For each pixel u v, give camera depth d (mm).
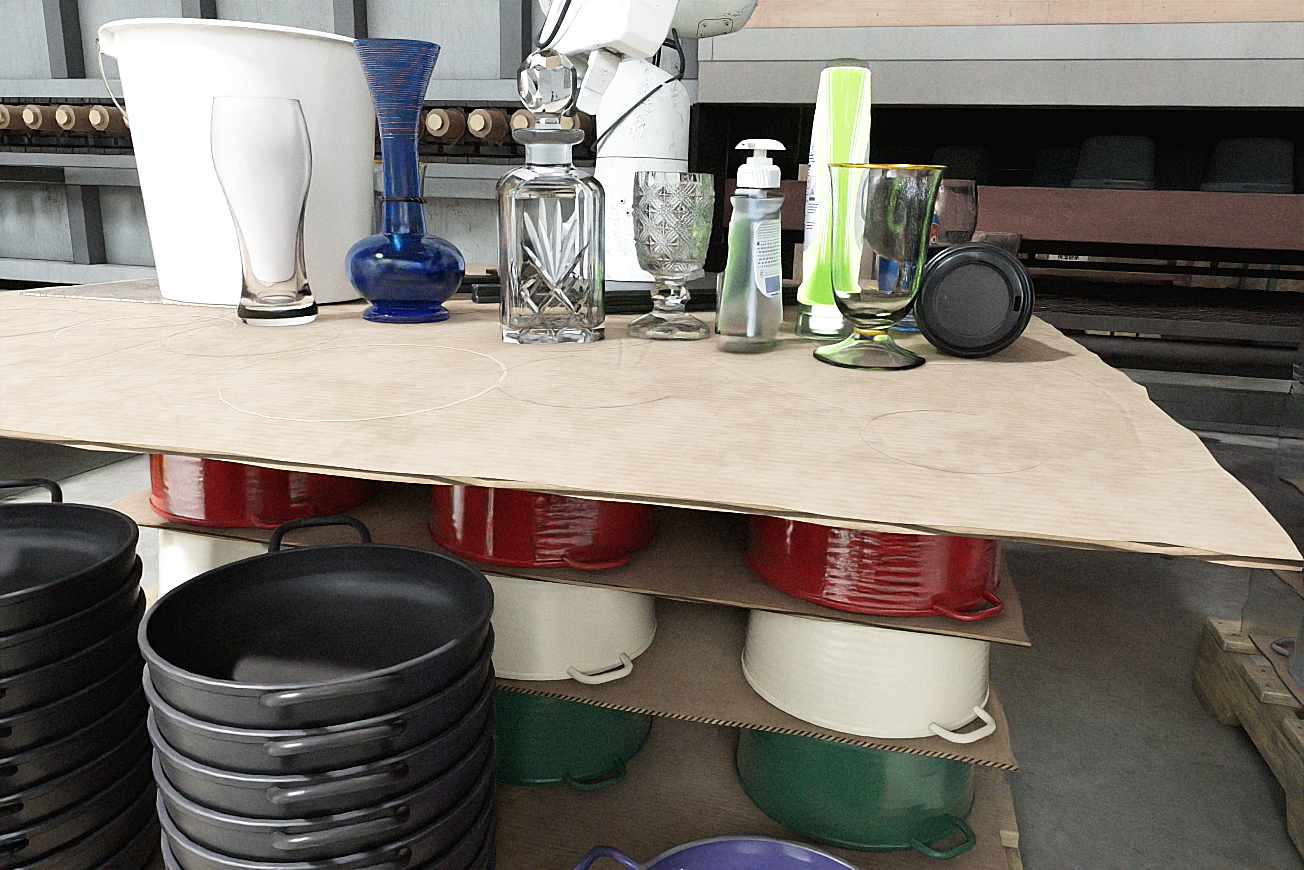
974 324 754
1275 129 3629
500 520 986
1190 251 3638
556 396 635
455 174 2081
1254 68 1821
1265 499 2945
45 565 914
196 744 624
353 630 812
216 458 536
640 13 686
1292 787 1213
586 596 1021
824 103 798
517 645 1018
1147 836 1231
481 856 749
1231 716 1450
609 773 1086
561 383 665
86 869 811
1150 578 2111
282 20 2470
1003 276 744
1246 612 1945
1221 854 1201
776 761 1004
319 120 919
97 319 849
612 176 1075
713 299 1066
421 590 838
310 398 625
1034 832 1232
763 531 979
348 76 937
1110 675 1659
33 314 866
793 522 935
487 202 2440
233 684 600
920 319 774
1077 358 796
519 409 608
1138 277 4997
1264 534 445
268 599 813
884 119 3985
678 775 1086
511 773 1056
